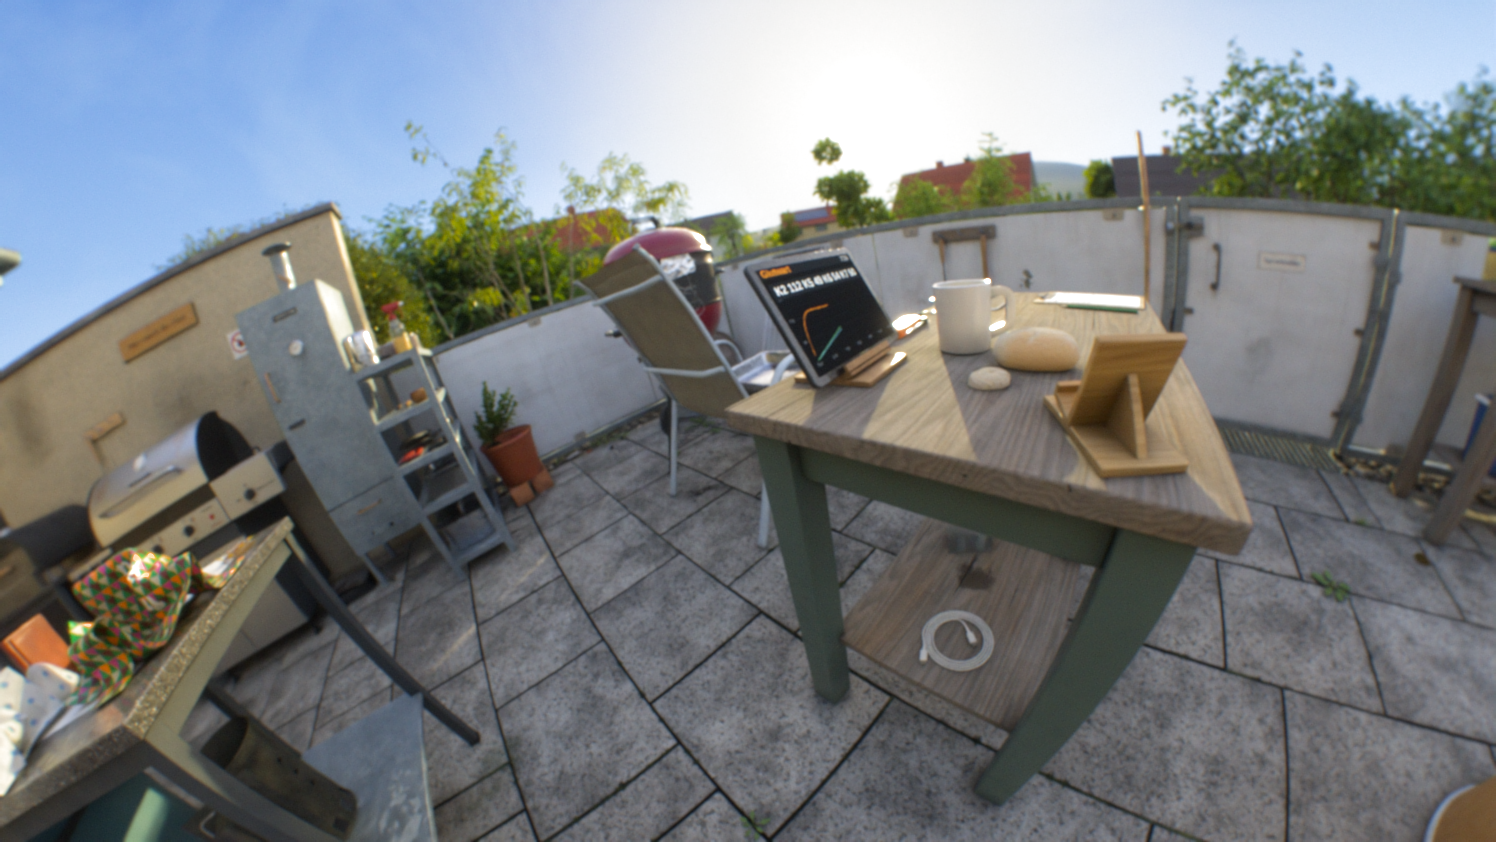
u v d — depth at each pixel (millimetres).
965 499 314
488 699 824
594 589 1229
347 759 409
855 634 640
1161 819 273
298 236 1112
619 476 2030
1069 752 459
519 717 773
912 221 1752
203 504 691
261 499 872
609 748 692
